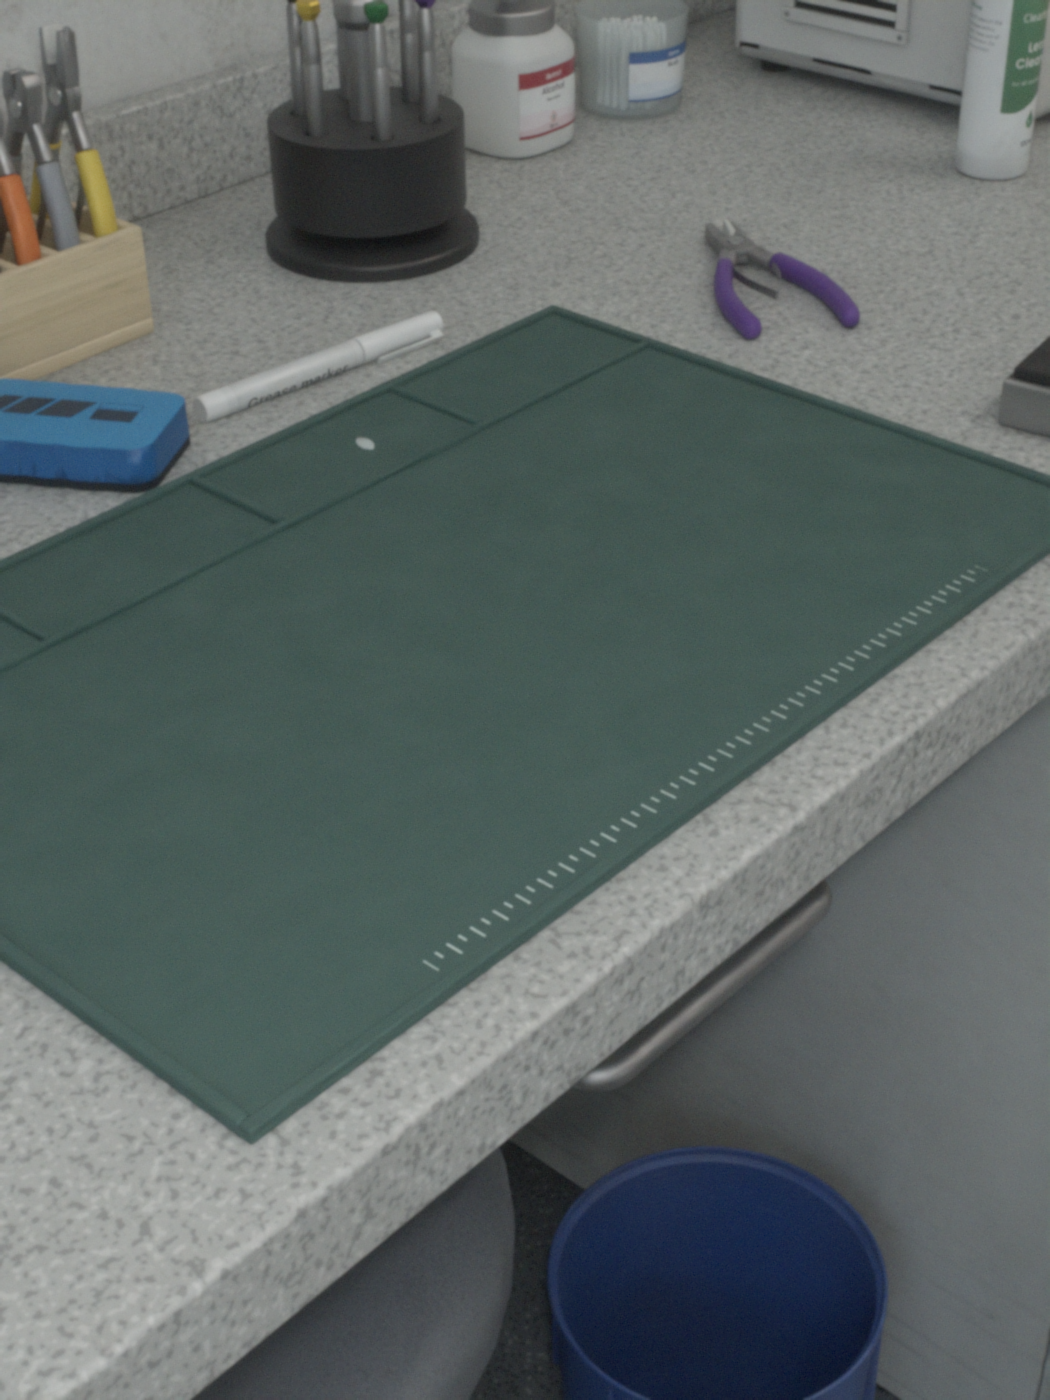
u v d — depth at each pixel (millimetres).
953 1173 1269
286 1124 542
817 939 1262
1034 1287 1263
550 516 811
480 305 995
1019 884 1127
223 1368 519
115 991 583
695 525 803
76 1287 498
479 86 1152
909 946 1209
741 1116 1394
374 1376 816
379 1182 542
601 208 1101
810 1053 1314
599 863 624
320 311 992
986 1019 1191
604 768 669
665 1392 1451
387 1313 839
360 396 899
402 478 840
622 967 599
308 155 997
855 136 1192
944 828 1148
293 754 678
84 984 585
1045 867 1109
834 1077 1308
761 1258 1372
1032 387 860
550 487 831
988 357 935
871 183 1126
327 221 1012
